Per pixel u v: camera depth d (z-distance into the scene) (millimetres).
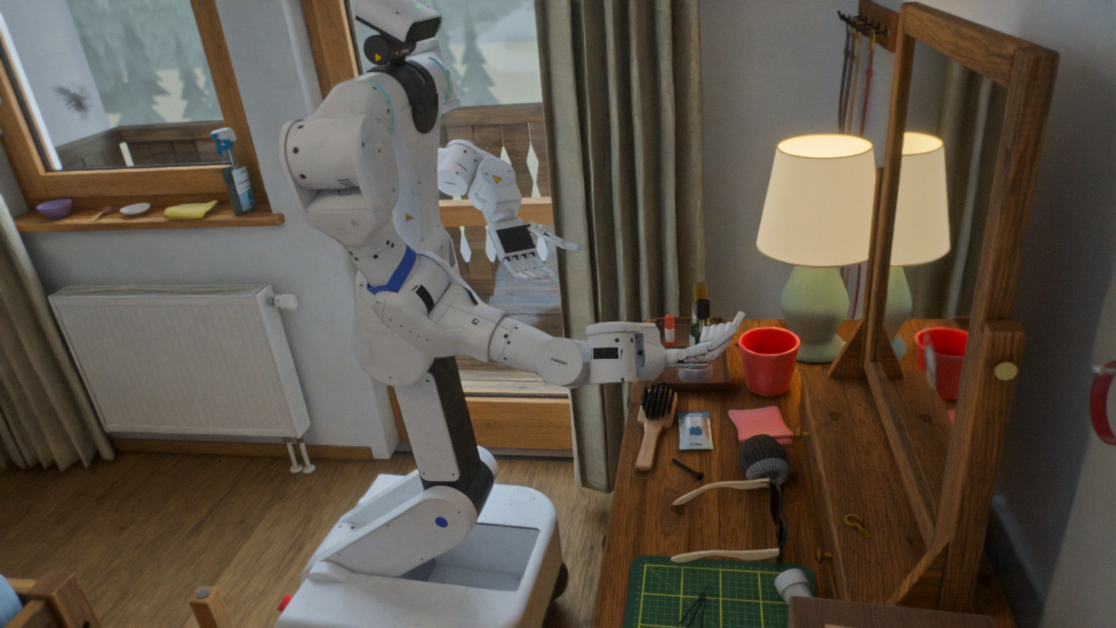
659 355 1219
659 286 2145
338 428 2726
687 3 1750
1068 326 775
